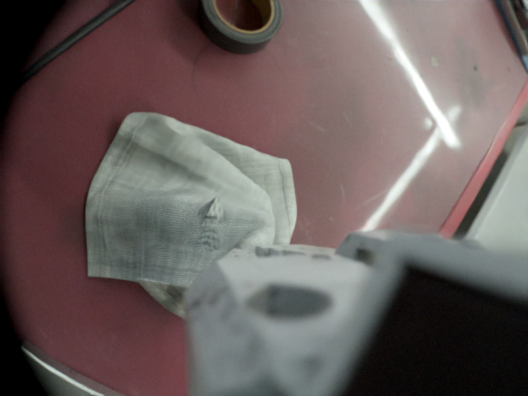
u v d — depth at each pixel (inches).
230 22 7.47
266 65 8.08
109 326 6.45
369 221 10.30
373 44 9.95
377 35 10.02
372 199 10.31
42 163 5.59
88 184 6.12
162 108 6.82
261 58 7.99
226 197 7.16
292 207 8.57
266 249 4.63
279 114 8.37
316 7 8.74
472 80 13.00
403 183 11.03
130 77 6.39
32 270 5.56
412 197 11.32
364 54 9.77
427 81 11.42
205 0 6.43
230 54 7.55
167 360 7.16
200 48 7.15
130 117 6.17
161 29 6.63
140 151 6.54
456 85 12.39
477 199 67.03
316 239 9.24
